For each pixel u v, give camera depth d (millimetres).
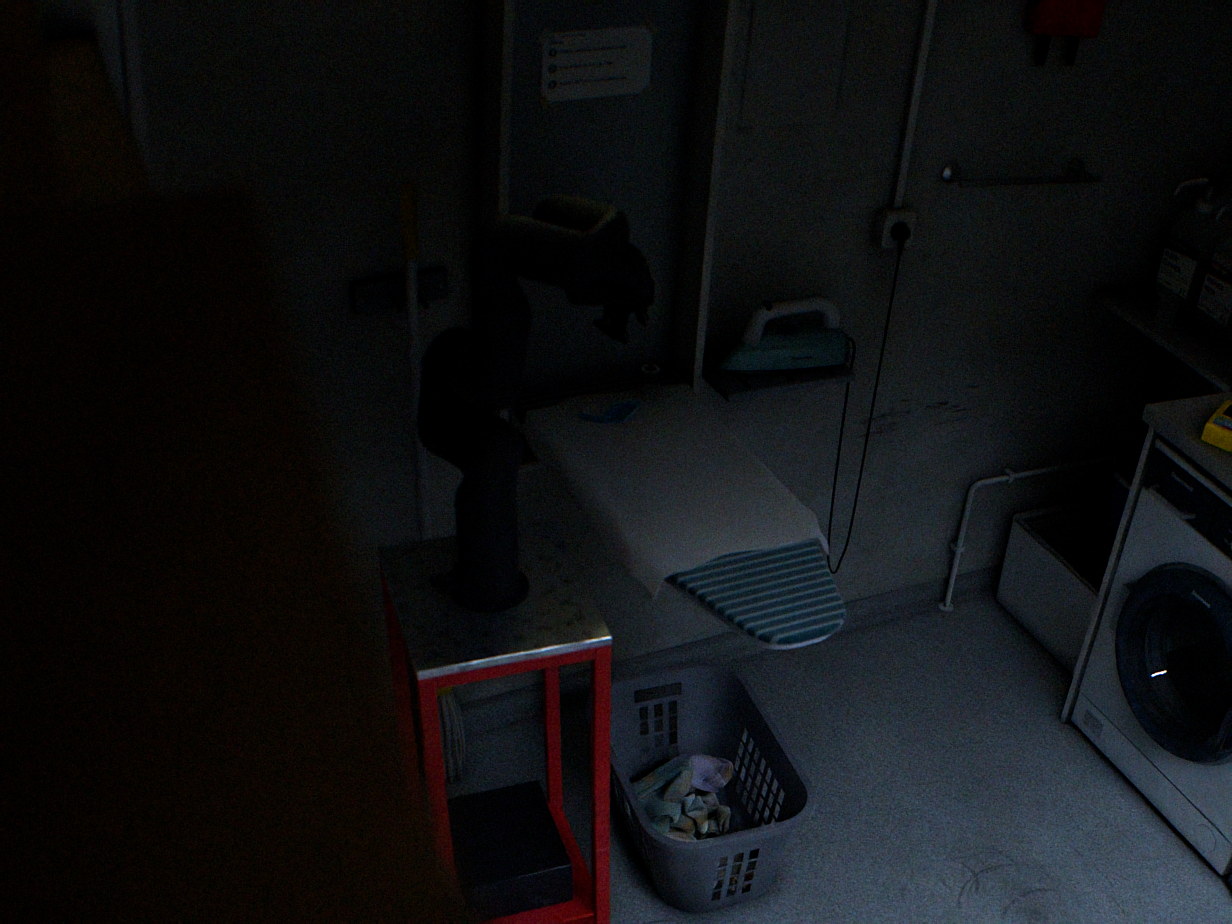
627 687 2981
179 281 345
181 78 1820
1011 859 3178
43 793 213
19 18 581
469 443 1904
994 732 3475
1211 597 2904
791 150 2569
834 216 2740
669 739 3259
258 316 335
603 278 2043
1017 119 2800
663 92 2321
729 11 2168
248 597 256
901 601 3719
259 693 238
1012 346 3285
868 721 3422
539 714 3242
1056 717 3558
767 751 2963
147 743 225
